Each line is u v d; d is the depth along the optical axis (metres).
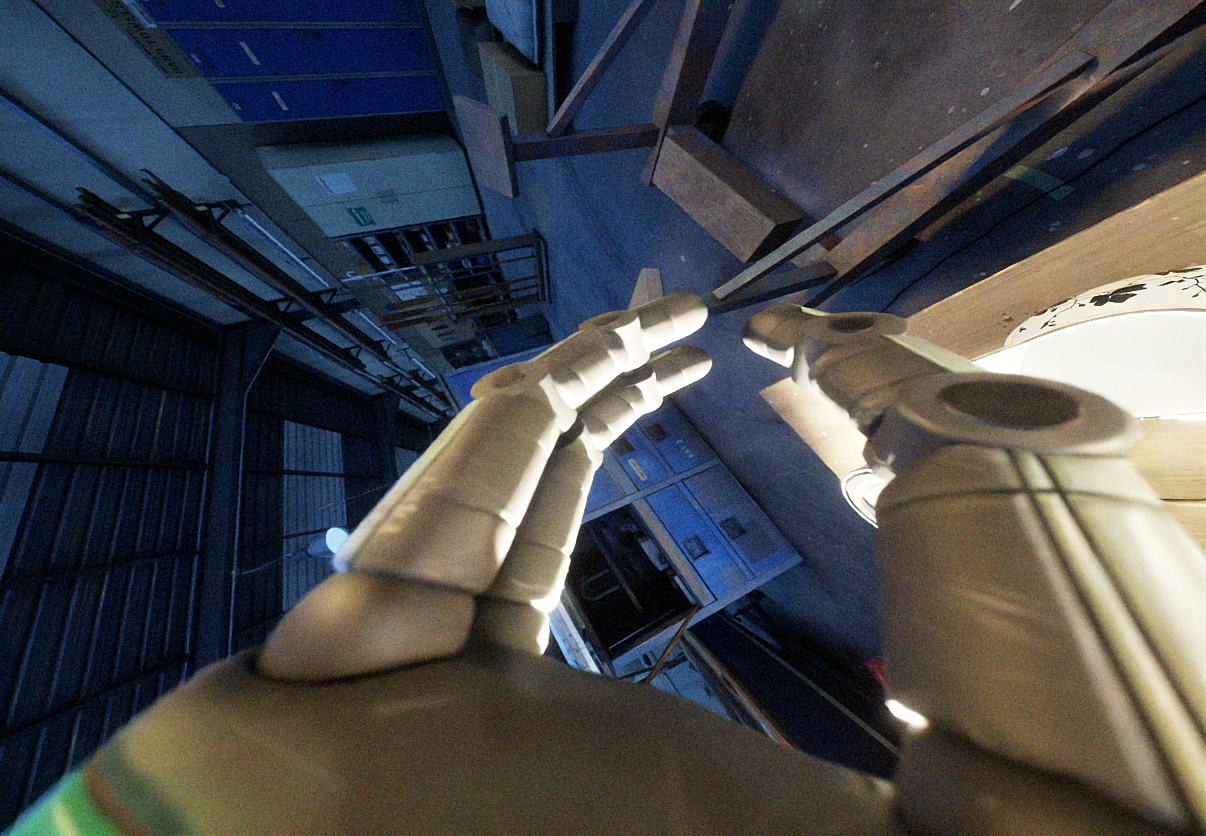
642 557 2.349
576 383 0.067
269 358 5.817
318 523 5.619
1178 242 0.138
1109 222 0.149
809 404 0.357
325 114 2.741
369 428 8.299
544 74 1.444
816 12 0.714
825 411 0.343
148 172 2.813
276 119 2.661
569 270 2.773
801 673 1.819
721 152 0.877
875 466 0.053
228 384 4.555
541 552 0.054
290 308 5.073
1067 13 0.491
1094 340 0.167
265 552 4.538
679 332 0.083
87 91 2.500
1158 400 0.150
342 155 3.103
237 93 2.447
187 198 3.139
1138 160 0.505
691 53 0.763
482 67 1.575
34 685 2.426
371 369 7.516
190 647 3.267
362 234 3.848
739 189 0.753
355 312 4.950
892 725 2.202
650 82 1.154
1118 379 0.163
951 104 0.627
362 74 2.603
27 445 2.774
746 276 0.598
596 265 2.288
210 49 2.216
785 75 0.819
